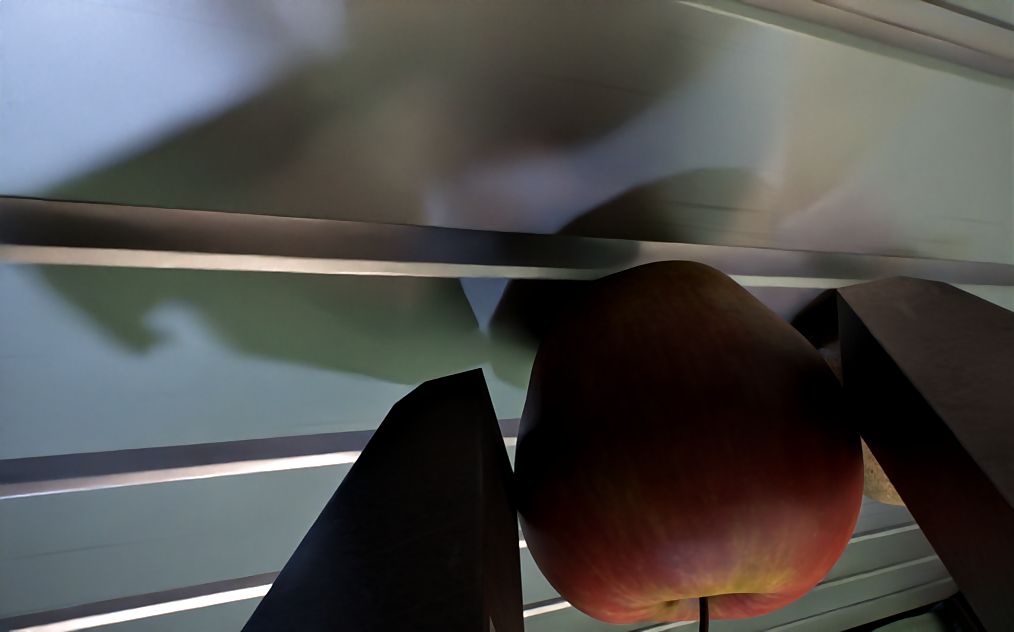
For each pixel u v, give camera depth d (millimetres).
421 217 136
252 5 99
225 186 117
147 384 141
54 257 116
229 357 143
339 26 106
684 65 133
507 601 122
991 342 124
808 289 203
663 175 151
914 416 122
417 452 134
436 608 106
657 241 167
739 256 195
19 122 100
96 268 119
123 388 139
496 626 110
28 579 170
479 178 134
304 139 116
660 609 152
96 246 119
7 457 141
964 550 116
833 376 148
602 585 139
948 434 112
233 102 108
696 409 133
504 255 158
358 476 132
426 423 140
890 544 445
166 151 110
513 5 113
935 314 133
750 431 132
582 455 136
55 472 153
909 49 154
